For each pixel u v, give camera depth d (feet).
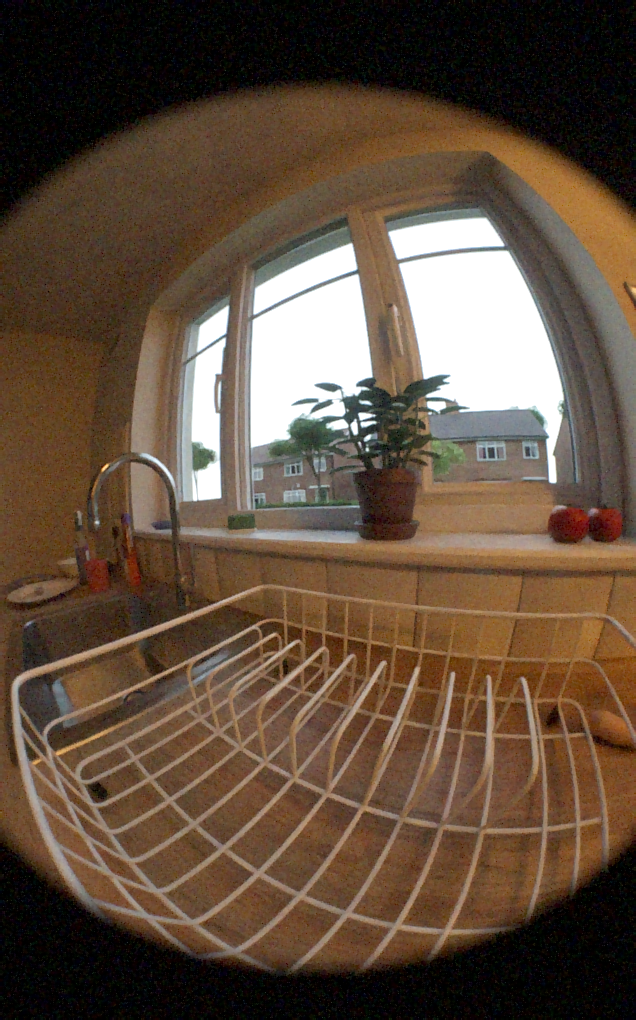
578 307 0.712
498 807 0.304
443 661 1.059
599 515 0.759
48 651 1.250
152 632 0.669
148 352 2.667
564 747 0.383
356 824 0.368
